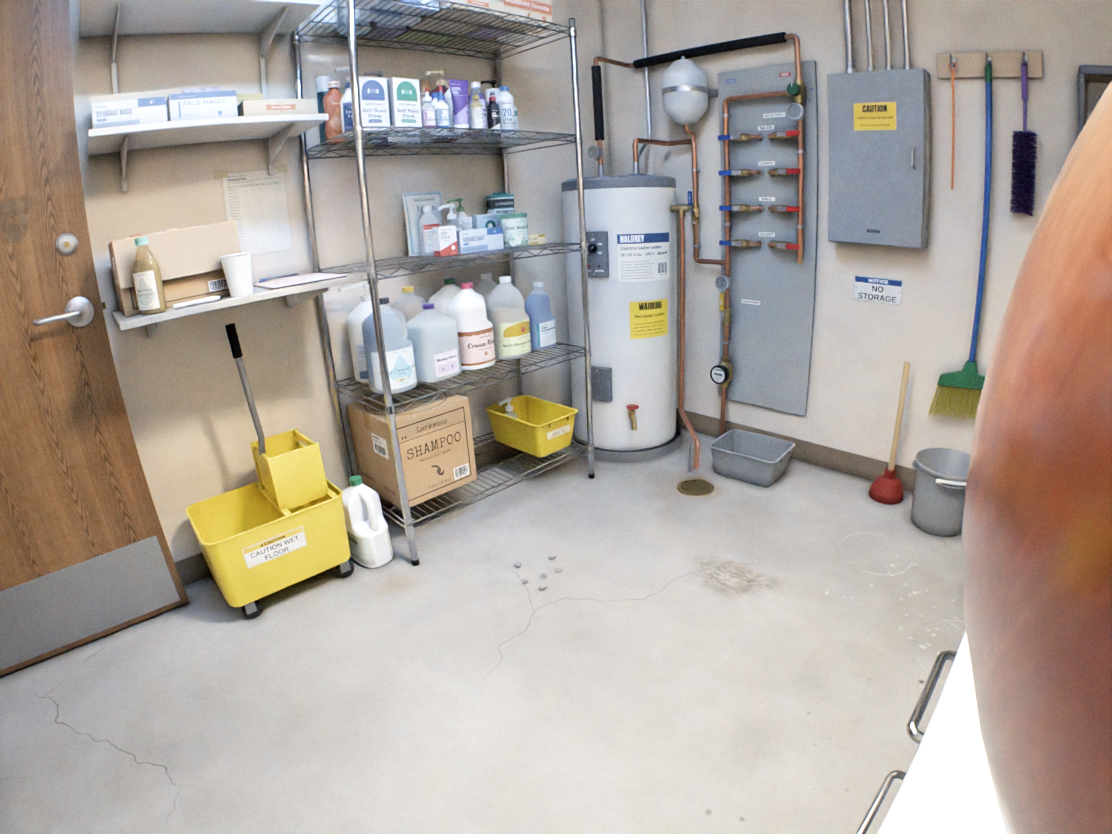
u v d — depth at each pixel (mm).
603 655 1458
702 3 2162
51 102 1115
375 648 1511
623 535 2019
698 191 2492
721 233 2453
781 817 945
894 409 2099
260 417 1881
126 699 1255
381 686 1372
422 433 1941
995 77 1460
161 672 1369
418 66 1982
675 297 2500
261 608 1636
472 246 1976
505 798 1054
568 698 1320
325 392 2038
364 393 2152
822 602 1565
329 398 2054
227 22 1393
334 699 1323
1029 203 1495
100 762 1046
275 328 1856
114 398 1421
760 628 1496
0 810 850
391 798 1051
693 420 2871
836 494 2163
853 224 1929
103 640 1471
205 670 1394
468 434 2082
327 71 1753
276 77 1641
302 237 1851
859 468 2270
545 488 2400
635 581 1759
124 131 1160
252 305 1783
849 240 1958
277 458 1626
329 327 1997
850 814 919
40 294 1220
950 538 1773
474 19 1722
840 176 1908
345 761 1140
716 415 2764
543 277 2661
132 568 1527
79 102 1250
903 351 2014
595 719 1251
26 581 1293
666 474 2453
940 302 1857
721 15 2123
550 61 2402
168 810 959
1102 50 1179
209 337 1703
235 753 1135
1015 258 1611
